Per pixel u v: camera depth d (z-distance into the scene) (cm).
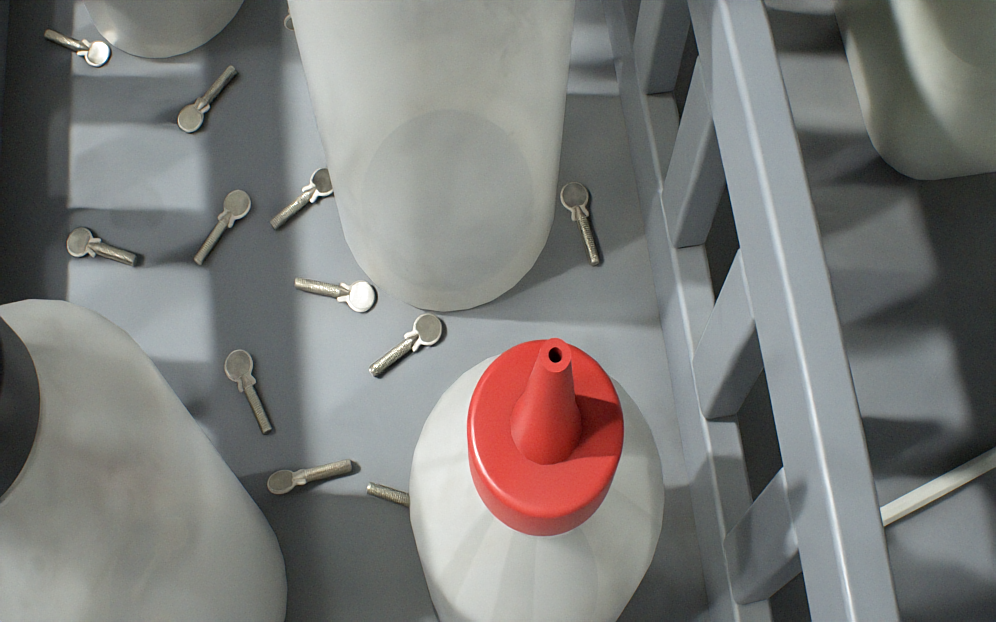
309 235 39.7
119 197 40.2
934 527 37.7
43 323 22.2
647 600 35.6
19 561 20.3
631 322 38.6
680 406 36.7
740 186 26.8
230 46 42.2
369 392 37.8
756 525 28.6
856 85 42.5
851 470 23.0
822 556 23.4
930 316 40.1
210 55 42.1
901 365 39.6
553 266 39.3
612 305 38.8
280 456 37.2
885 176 41.9
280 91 41.5
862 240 41.1
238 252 39.5
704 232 34.7
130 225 39.8
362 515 36.5
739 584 31.0
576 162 40.5
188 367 38.1
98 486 21.1
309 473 36.5
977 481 38.2
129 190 40.3
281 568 34.8
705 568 35.3
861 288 40.5
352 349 38.3
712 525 33.7
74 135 41.0
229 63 41.9
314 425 37.5
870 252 40.9
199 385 37.9
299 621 35.4
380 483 36.9
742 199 26.8
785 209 24.9
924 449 38.6
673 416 37.5
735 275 28.2
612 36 41.3
